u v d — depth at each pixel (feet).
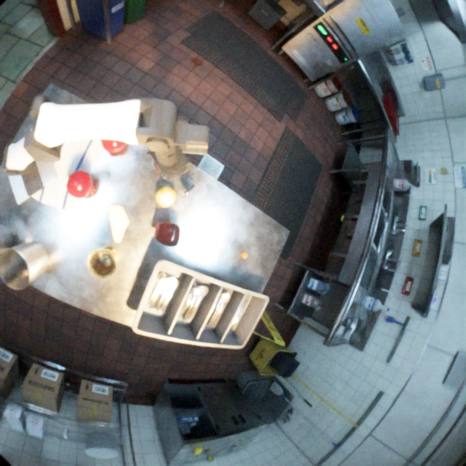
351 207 8.489
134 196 1.802
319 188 7.899
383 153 5.545
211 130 5.014
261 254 2.804
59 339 3.276
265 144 6.074
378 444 2.386
